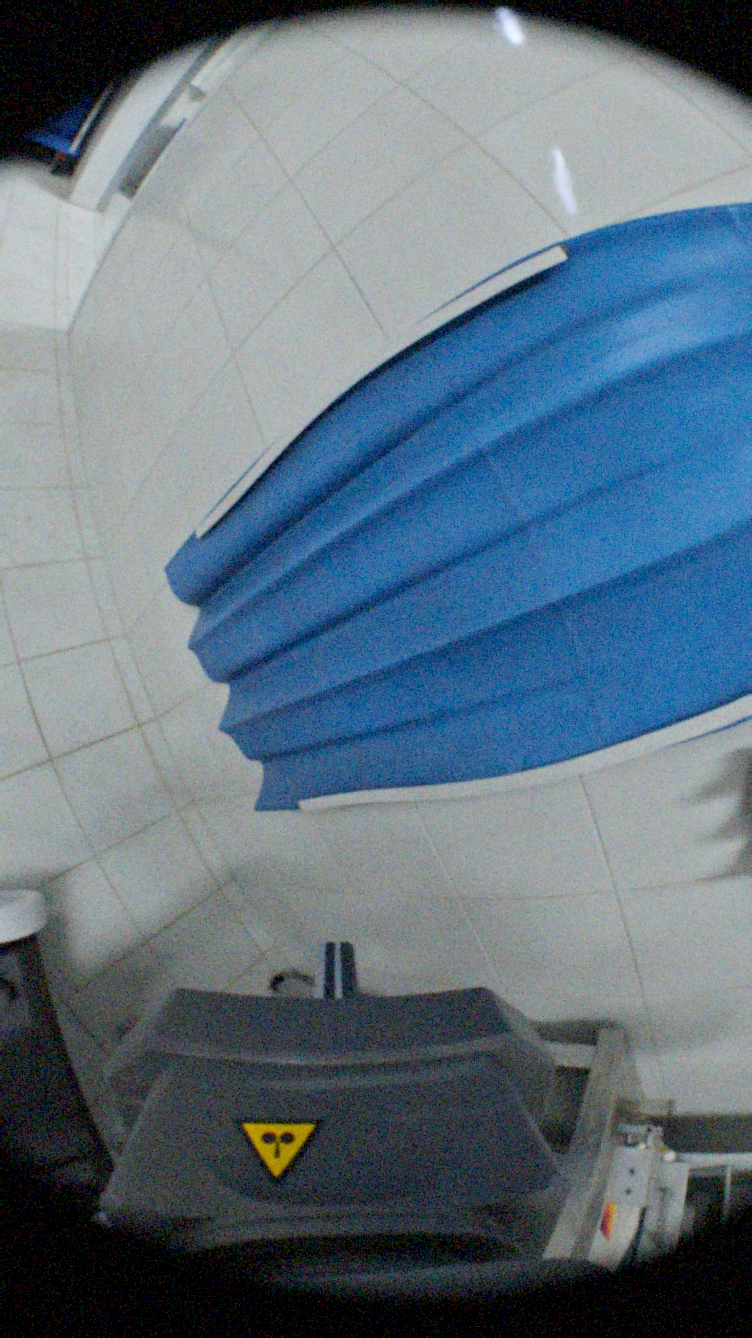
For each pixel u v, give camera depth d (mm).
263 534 443
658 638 273
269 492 407
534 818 398
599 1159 219
